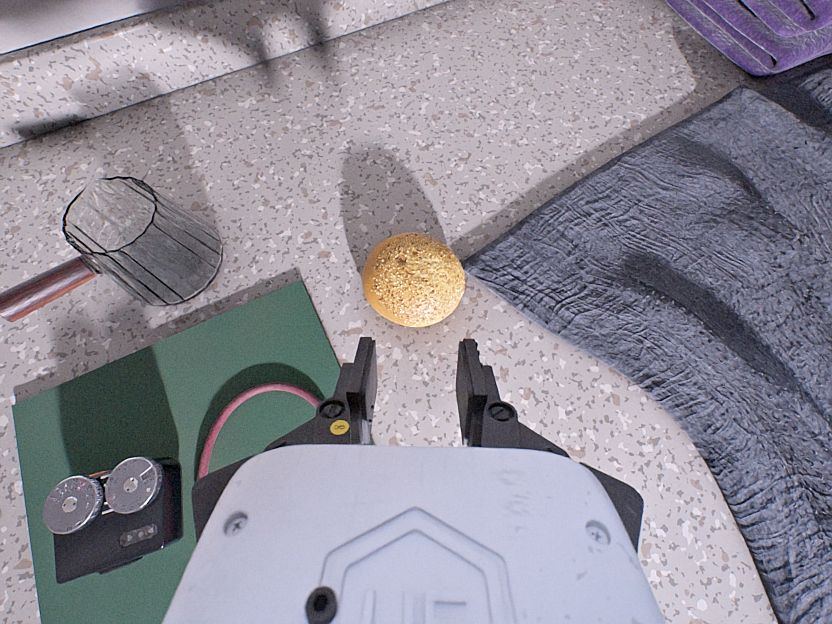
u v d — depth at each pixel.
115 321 0.276
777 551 0.224
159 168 0.323
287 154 0.329
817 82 0.357
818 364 0.265
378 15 0.379
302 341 0.268
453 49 0.376
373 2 0.365
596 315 0.275
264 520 0.085
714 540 0.232
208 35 0.325
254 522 0.084
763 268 0.284
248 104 0.349
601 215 0.305
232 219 0.306
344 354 0.269
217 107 0.347
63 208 0.308
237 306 0.281
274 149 0.331
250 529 0.083
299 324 0.272
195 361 0.262
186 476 0.237
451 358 0.269
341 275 0.290
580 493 0.091
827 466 0.220
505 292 0.280
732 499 0.234
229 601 0.071
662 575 0.225
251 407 0.252
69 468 0.238
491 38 0.383
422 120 0.344
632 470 0.245
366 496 0.089
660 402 0.255
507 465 0.097
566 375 0.266
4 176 0.318
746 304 0.280
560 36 0.385
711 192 0.303
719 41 0.373
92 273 0.237
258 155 0.329
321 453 0.100
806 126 0.307
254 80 0.359
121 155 0.327
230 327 0.271
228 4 0.313
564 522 0.085
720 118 0.340
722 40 0.372
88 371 0.263
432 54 0.374
